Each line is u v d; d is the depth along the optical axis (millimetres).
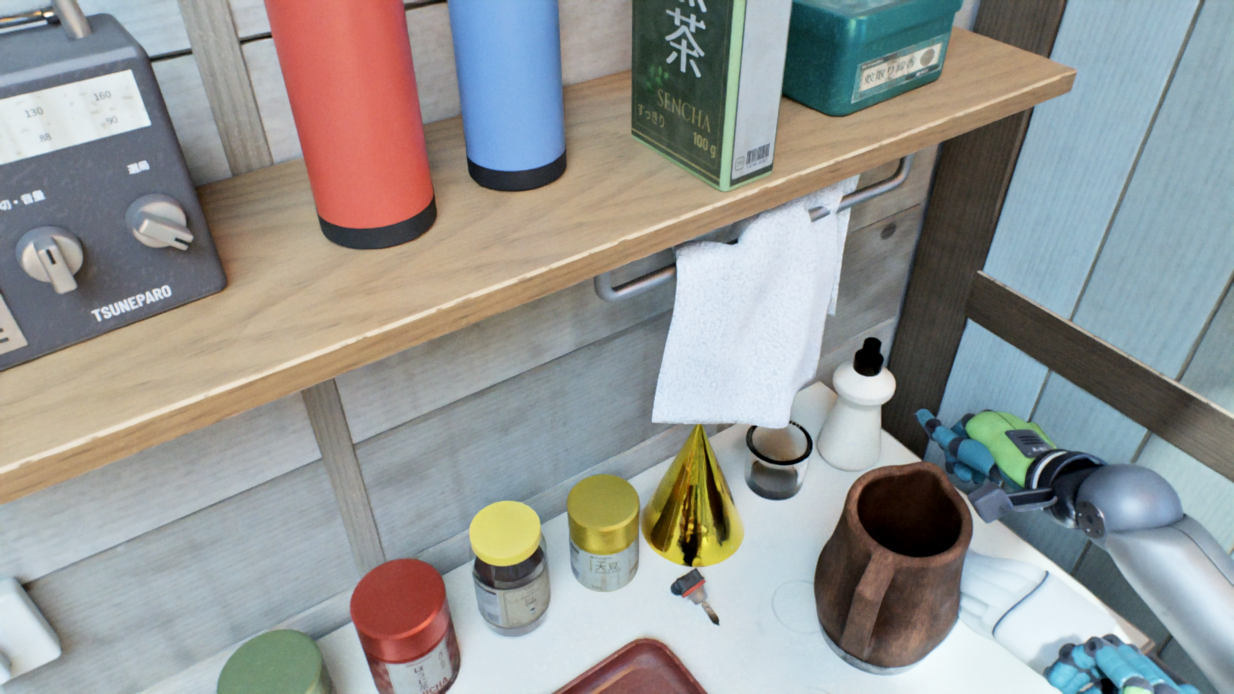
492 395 822
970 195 1010
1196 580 608
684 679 801
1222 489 881
